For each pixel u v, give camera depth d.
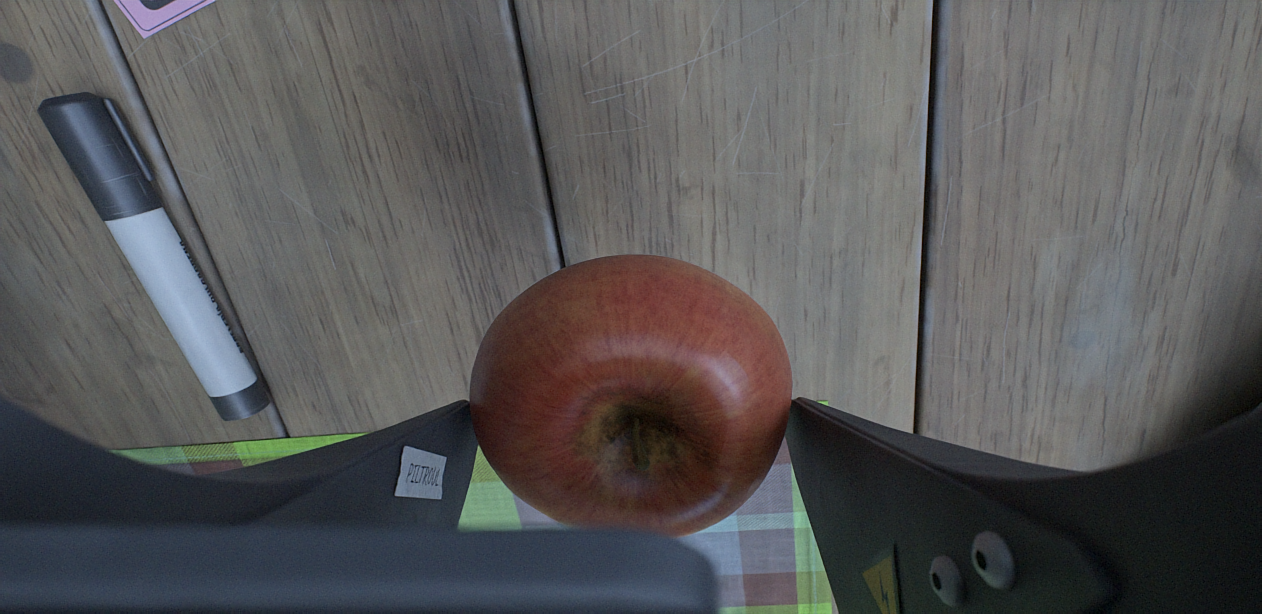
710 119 0.216
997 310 0.239
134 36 0.214
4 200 0.241
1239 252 0.226
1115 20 0.198
